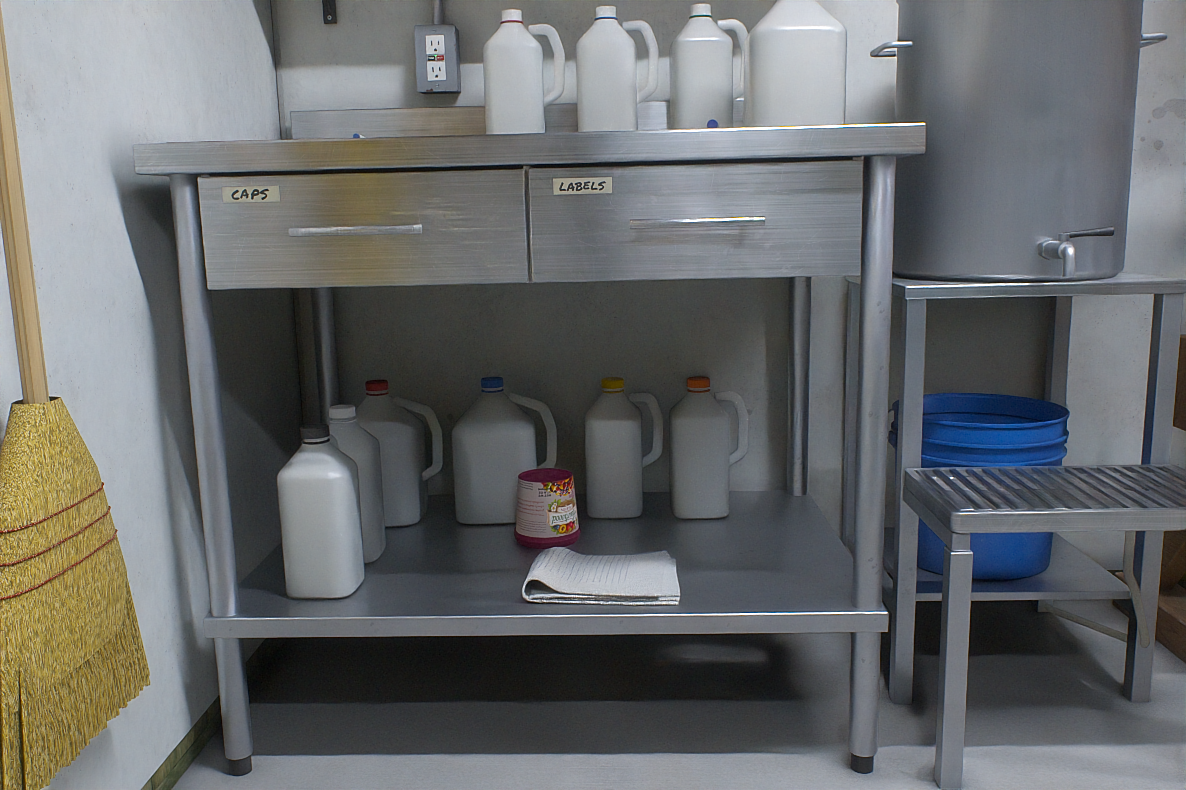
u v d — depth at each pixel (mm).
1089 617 1997
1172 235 1957
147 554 1397
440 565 1644
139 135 1395
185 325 1380
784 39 1914
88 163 1260
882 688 1725
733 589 1510
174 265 1497
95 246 1273
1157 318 1556
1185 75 1903
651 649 1900
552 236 1327
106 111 1306
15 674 973
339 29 1938
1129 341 1997
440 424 2074
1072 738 1551
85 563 1078
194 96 1578
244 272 1349
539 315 2026
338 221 1333
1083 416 2027
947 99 1556
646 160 1288
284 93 1963
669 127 1916
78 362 1229
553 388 2052
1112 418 2026
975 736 1564
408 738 1599
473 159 1293
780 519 1841
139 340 1385
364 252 1339
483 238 1331
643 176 1309
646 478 2080
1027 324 1997
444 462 2088
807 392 1956
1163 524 1346
